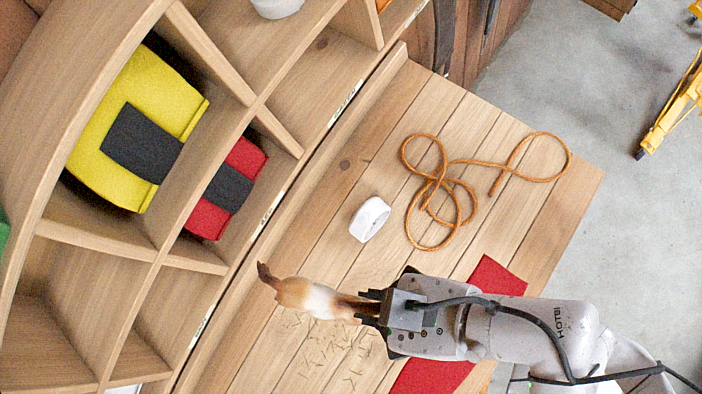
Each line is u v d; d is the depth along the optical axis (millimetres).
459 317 472
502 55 2027
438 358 485
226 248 504
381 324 447
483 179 963
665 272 1770
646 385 468
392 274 911
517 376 995
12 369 195
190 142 370
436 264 916
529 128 993
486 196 953
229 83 332
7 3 175
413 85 1019
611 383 986
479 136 988
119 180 280
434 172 959
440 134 989
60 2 218
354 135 988
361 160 973
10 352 208
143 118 280
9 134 189
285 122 546
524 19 2083
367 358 864
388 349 538
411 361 863
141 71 276
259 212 516
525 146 982
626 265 1780
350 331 879
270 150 536
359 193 954
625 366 496
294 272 909
